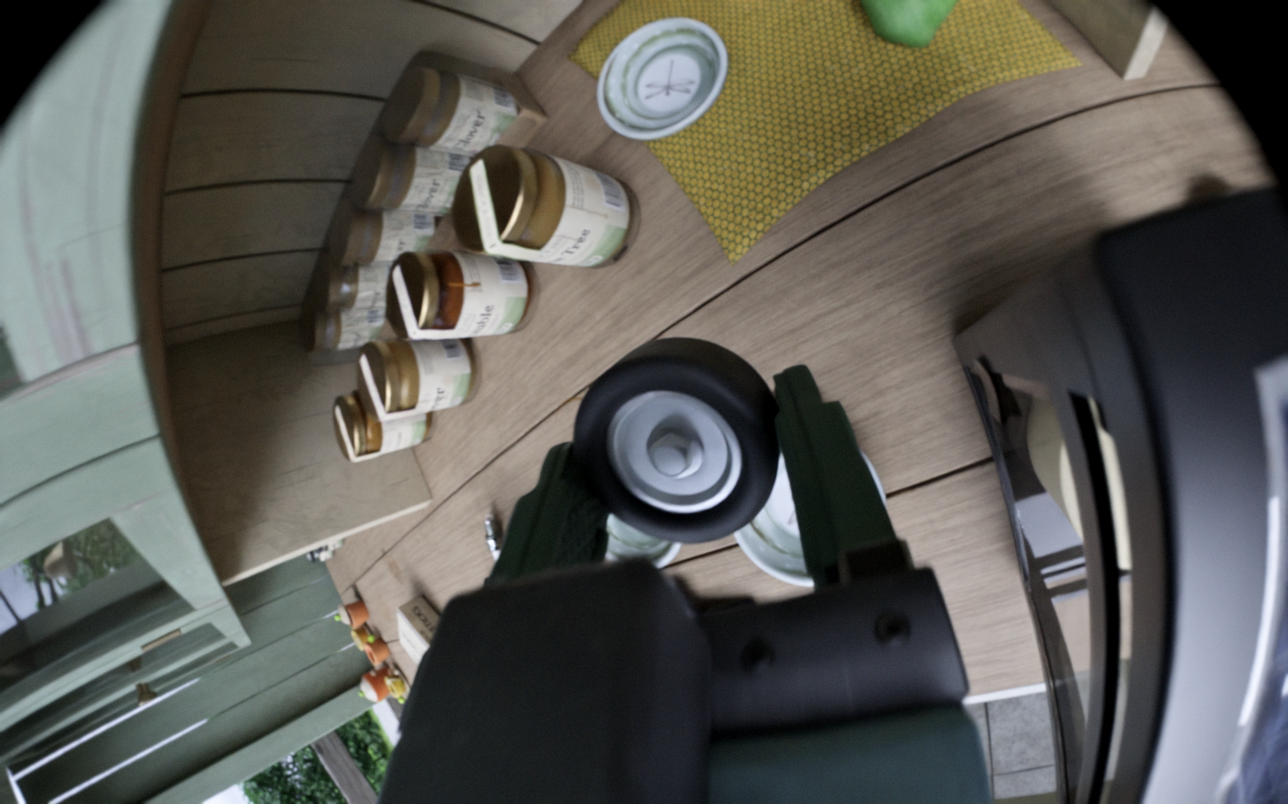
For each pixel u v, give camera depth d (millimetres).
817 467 86
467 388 402
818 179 191
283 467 411
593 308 311
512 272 309
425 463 525
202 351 353
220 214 234
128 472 85
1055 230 126
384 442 437
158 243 164
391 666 938
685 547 333
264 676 868
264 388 409
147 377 66
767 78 175
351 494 464
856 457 84
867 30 127
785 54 161
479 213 208
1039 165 114
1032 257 141
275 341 426
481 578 526
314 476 436
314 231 338
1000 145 123
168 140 103
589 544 136
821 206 198
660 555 326
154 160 67
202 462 342
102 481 76
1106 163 85
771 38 159
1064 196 113
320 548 803
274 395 417
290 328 443
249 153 200
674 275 266
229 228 256
